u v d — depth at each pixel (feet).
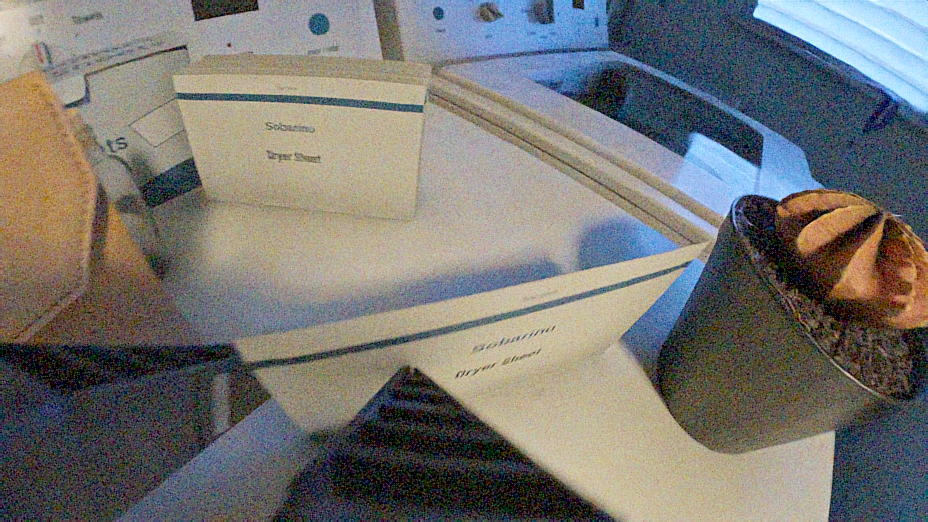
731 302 0.390
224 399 0.225
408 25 1.387
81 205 0.244
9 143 0.165
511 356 0.416
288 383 0.289
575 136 1.197
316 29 1.105
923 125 2.219
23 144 0.176
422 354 0.322
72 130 0.214
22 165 0.180
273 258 0.645
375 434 0.176
